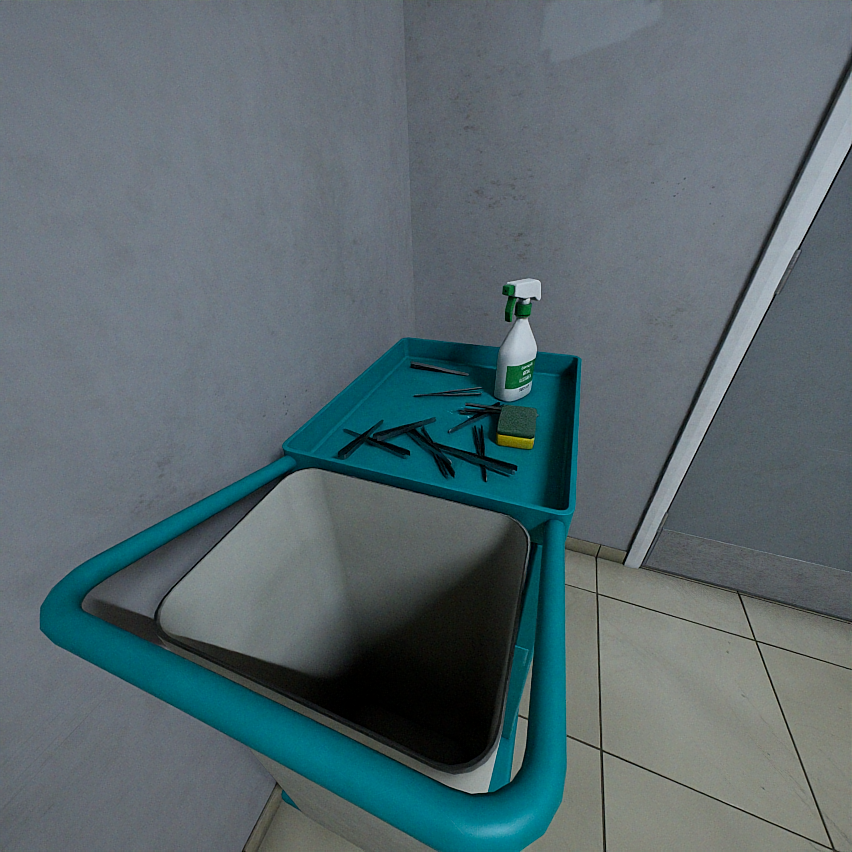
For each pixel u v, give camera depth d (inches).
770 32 26.38
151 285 16.68
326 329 29.57
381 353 39.65
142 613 19.09
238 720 8.98
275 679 23.77
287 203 23.41
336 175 27.47
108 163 14.51
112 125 14.45
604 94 30.63
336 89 25.92
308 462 22.50
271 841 33.82
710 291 35.04
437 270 42.72
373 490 20.90
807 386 36.49
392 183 35.52
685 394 40.57
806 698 41.86
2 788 15.02
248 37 19.13
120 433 16.54
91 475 15.78
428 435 26.54
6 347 12.75
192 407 19.62
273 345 24.37
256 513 19.36
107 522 16.71
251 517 19.07
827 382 35.79
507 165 35.29
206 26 17.12
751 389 38.24
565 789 36.05
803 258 31.80
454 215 39.10
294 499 22.14
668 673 44.00
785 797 35.52
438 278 43.17
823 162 28.26
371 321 36.33
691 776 36.71
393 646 30.58
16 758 15.25
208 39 17.29
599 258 36.65
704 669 44.30
